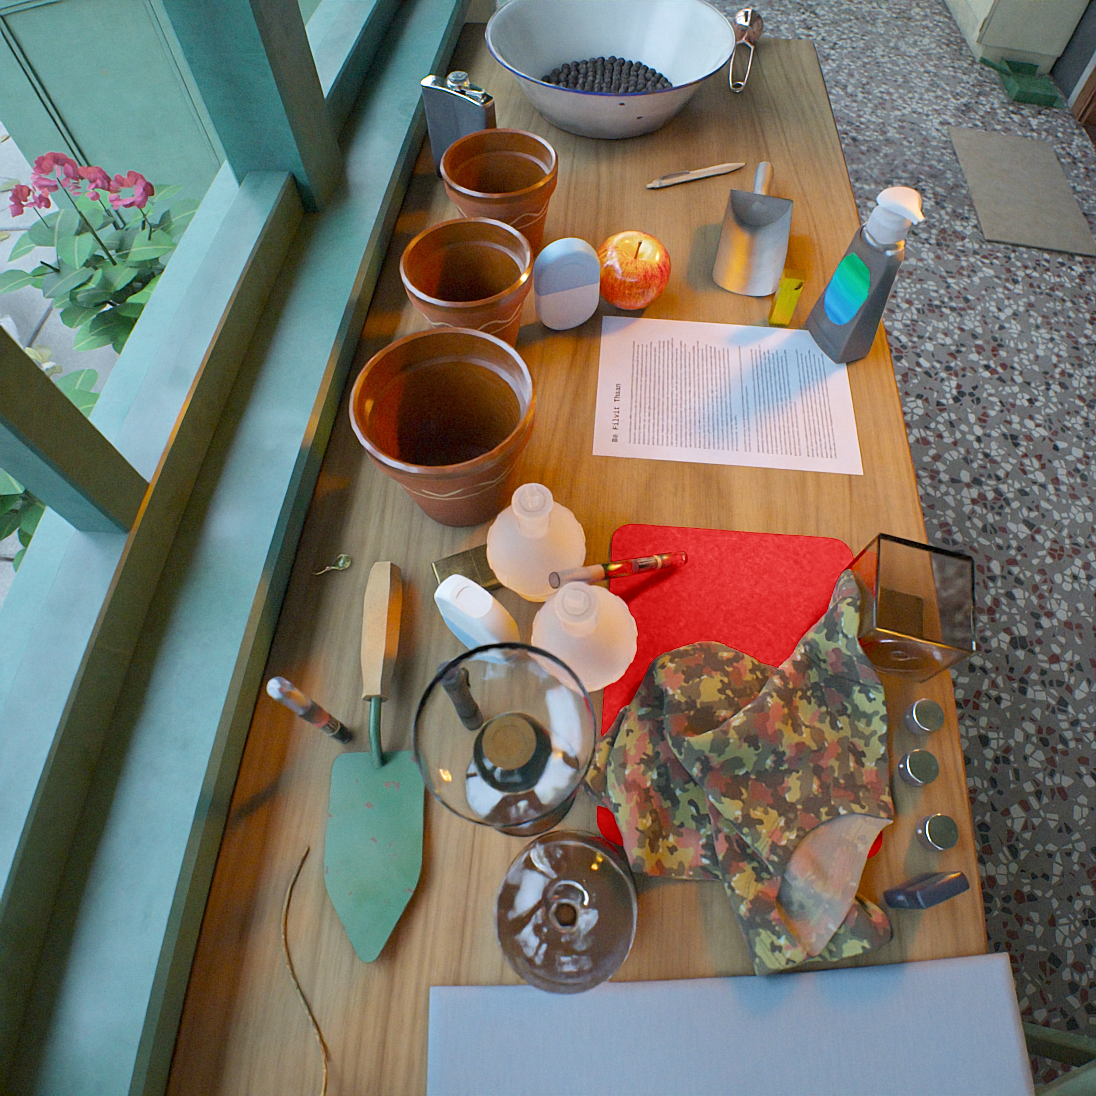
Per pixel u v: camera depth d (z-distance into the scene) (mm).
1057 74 2426
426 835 485
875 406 662
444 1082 411
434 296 658
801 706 502
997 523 1514
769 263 738
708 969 445
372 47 841
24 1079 359
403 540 594
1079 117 2292
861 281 613
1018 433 1631
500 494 567
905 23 2614
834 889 439
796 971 443
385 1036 426
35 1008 378
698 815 486
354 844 474
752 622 556
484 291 683
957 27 2619
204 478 554
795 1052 418
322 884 469
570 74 936
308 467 574
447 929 457
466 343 546
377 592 541
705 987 437
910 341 1767
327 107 730
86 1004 380
